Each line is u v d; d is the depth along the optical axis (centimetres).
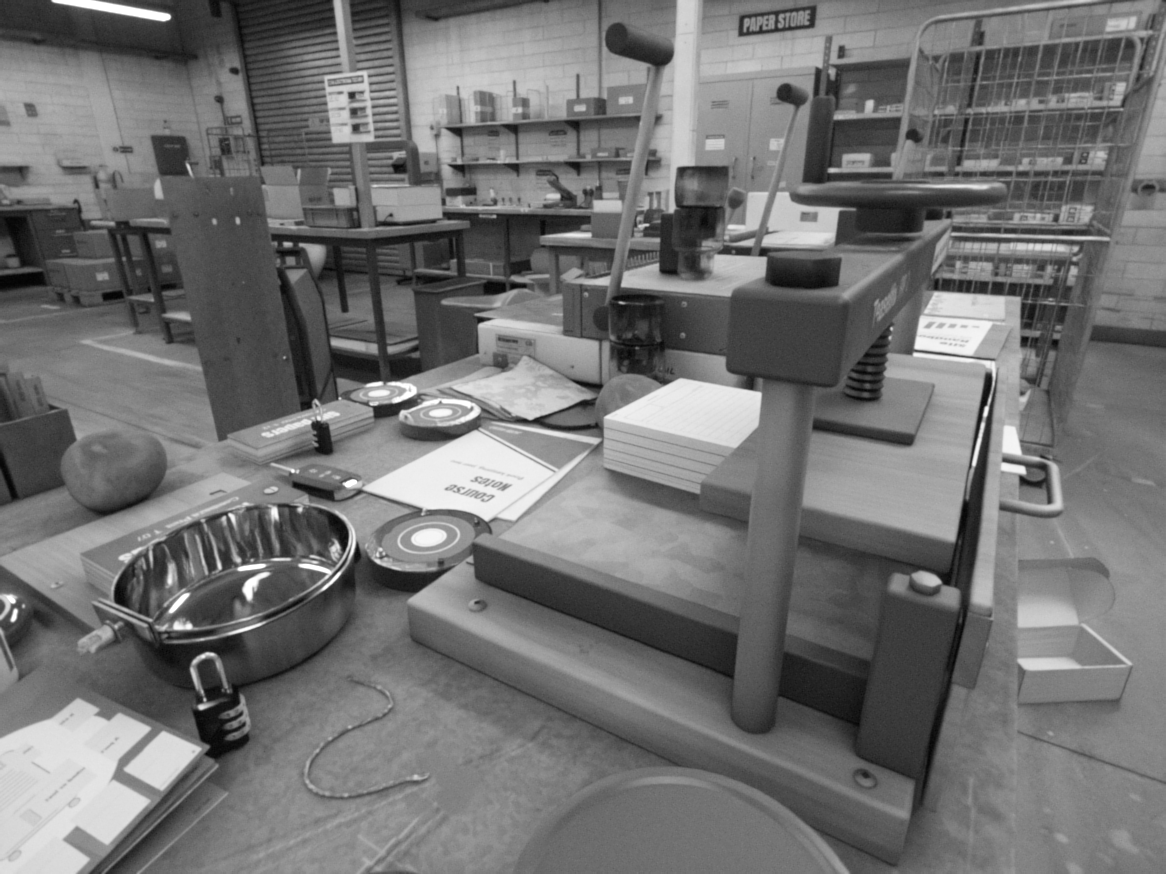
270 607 47.1
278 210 439.6
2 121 747.2
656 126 585.1
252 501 55.6
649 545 48.7
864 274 27.6
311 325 249.2
